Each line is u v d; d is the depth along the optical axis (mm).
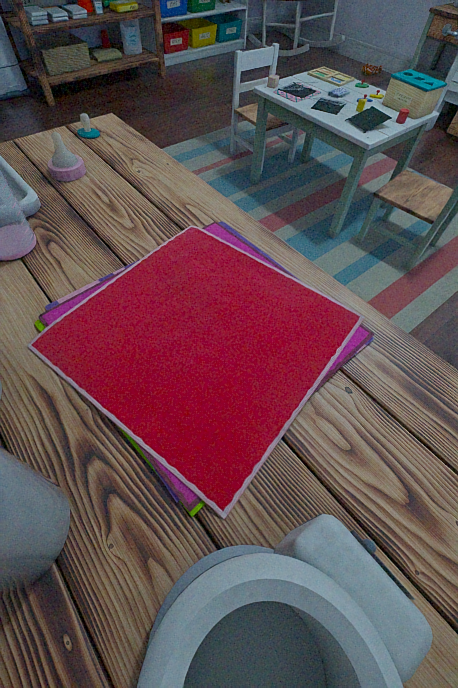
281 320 380
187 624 143
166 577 247
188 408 316
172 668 136
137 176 547
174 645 139
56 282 409
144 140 616
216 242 452
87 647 224
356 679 146
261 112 1706
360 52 3293
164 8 2795
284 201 1933
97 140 610
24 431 304
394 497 283
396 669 141
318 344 363
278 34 3759
